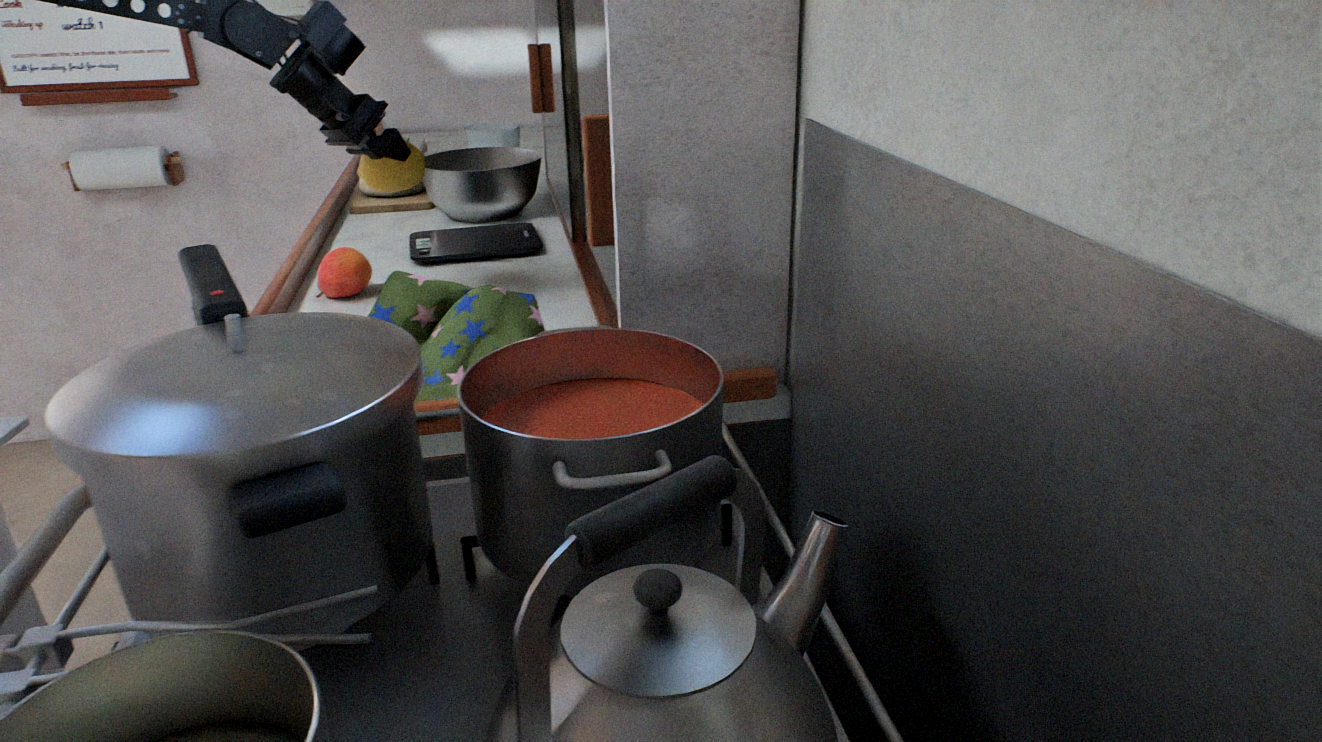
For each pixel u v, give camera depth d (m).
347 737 0.575
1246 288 0.377
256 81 2.549
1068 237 0.482
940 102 0.615
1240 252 0.378
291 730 0.496
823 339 0.872
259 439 0.526
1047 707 0.546
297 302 1.306
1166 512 0.428
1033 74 0.508
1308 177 0.343
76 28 2.402
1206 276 0.398
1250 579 0.382
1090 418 0.478
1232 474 0.386
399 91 2.631
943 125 0.614
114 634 1.993
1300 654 0.361
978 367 0.588
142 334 2.778
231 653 0.483
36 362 2.752
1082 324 0.477
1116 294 0.448
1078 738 0.518
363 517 0.595
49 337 2.729
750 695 0.408
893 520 0.748
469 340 1.056
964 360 0.605
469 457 0.648
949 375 0.628
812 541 0.504
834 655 0.932
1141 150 0.430
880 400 0.751
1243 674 0.391
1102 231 0.463
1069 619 0.515
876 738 0.836
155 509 0.540
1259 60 0.360
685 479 0.410
